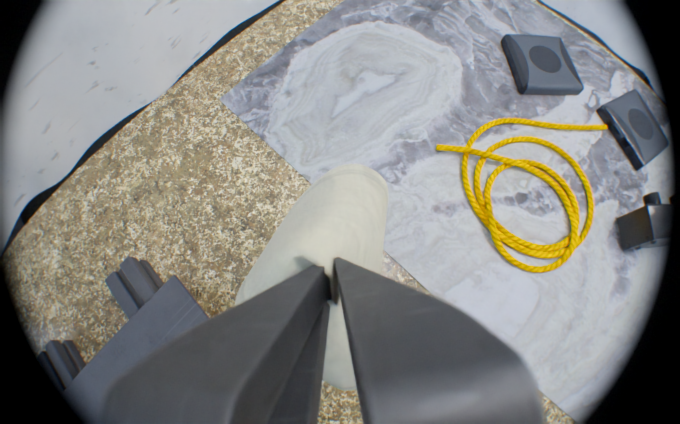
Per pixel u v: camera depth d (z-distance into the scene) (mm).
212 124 421
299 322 62
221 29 475
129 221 372
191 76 456
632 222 316
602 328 303
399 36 470
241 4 471
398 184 377
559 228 350
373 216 137
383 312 52
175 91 446
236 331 51
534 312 316
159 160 403
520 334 308
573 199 355
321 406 293
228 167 396
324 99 428
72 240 364
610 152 386
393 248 348
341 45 465
